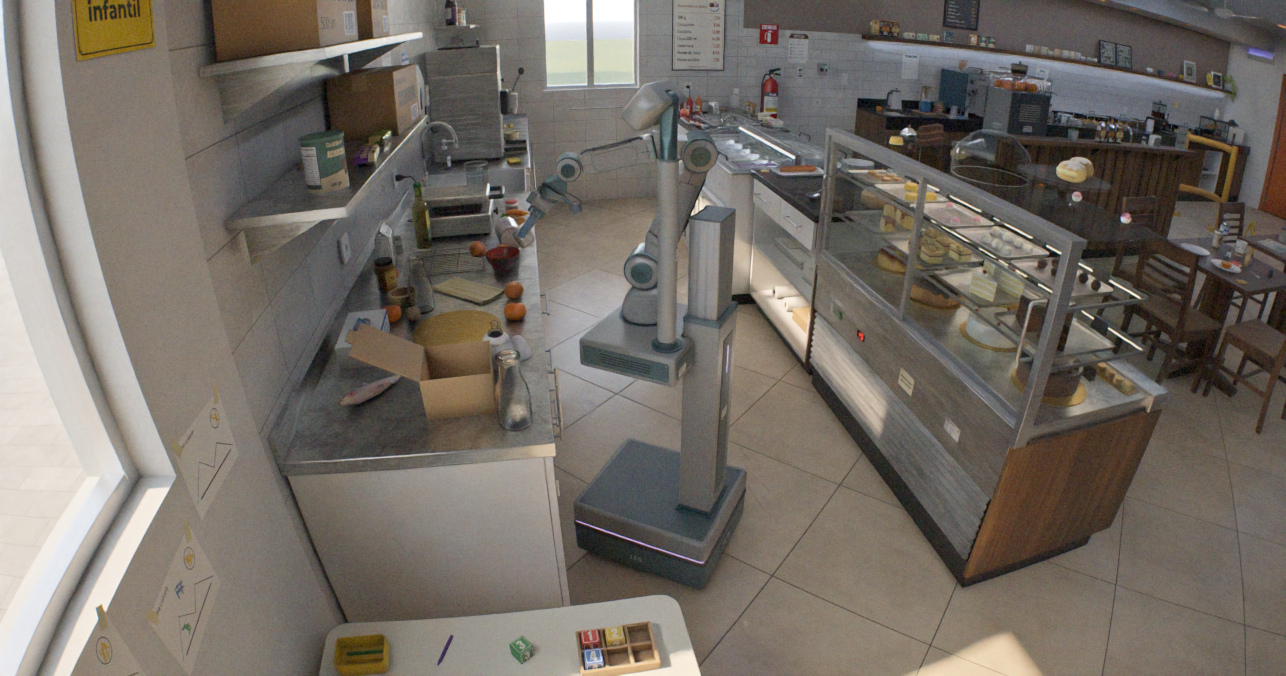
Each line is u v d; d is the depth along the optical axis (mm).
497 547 1531
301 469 1317
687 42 5927
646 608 1459
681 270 4732
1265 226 6624
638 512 2119
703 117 5539
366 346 1433
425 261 2371
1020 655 1760
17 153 590
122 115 765
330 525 1407
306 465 1316
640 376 1805
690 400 1943
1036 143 4364
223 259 1133
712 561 2104
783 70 6239
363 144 1783
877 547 2268
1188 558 2013
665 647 1354
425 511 1442
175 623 771
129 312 789
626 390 3274
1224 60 7306
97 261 712
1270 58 6629
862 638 1895
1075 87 6983
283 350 1425
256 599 1075
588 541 2202
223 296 1124
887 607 2006
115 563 685
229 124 1162
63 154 641
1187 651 1624
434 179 3609
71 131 638
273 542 1213
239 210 1189
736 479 2275
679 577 2082
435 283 2226
